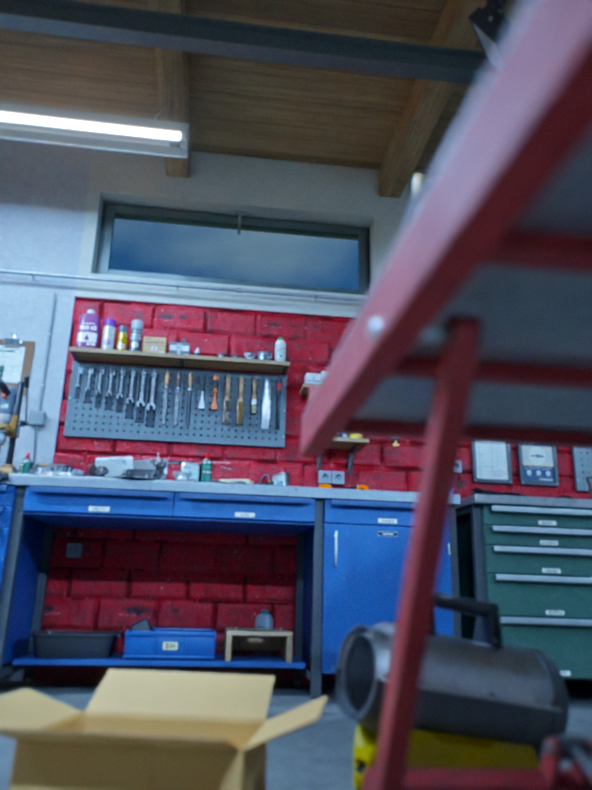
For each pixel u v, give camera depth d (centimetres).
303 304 398.1
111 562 344.4
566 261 61.3
